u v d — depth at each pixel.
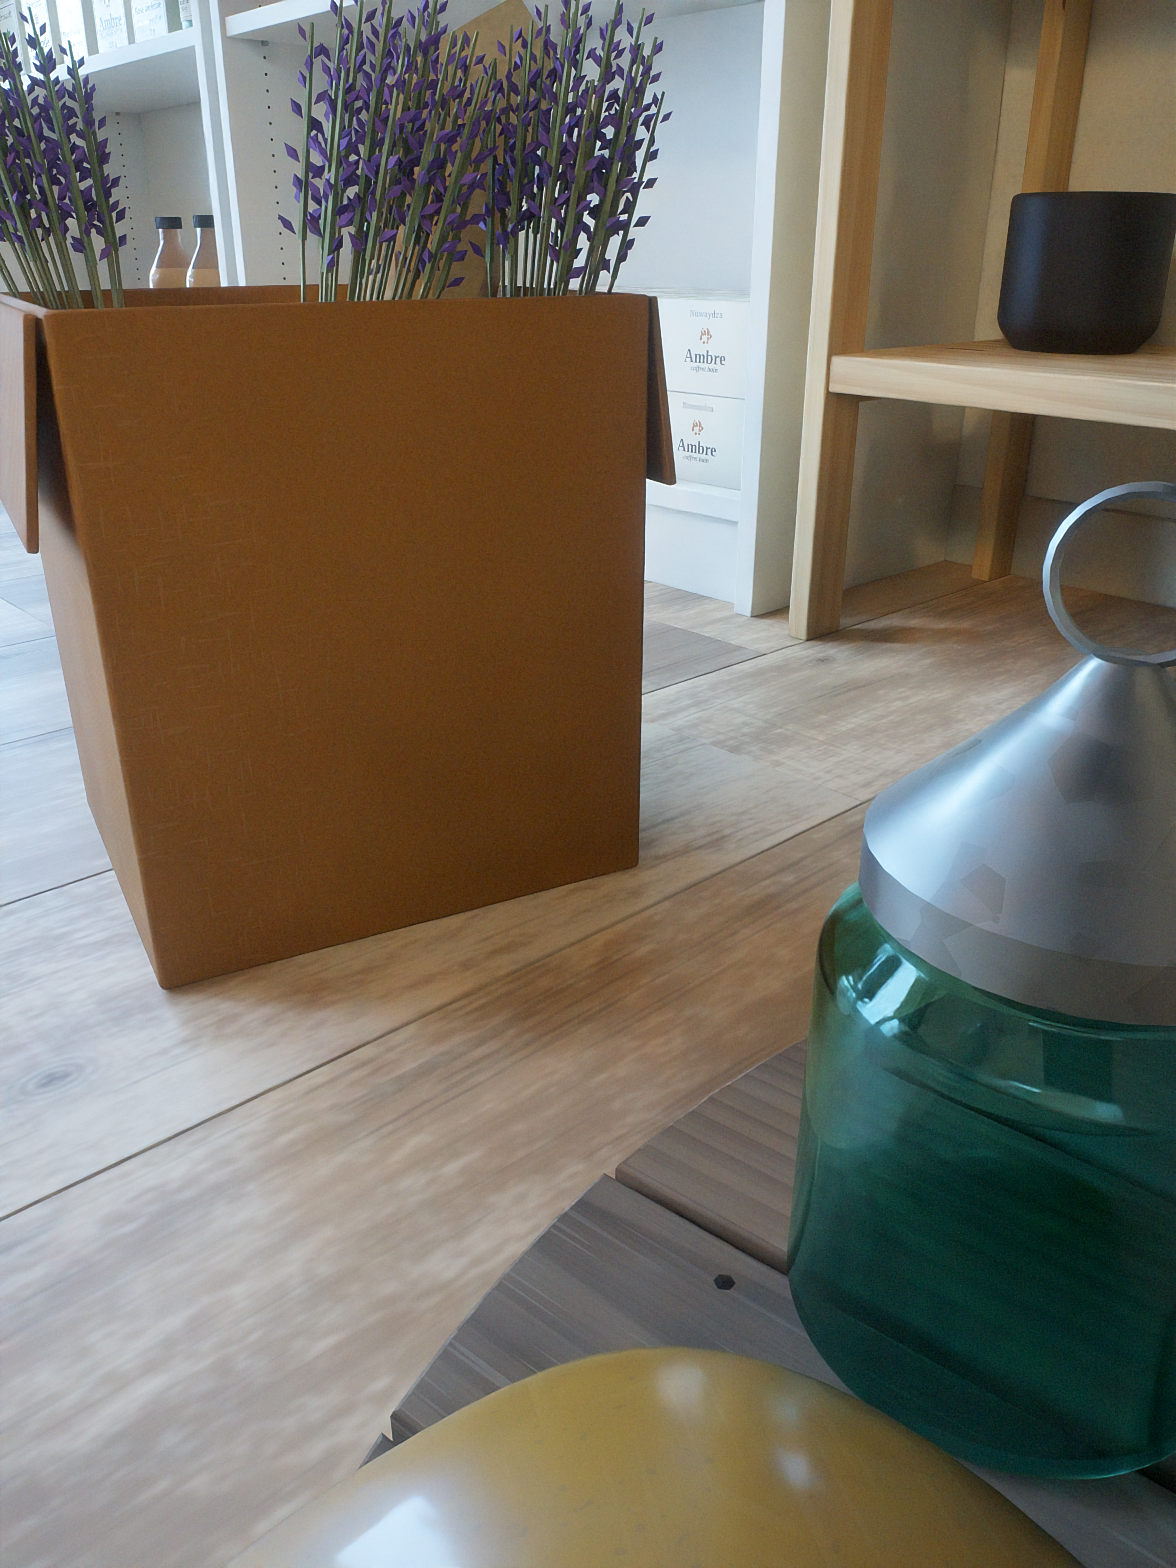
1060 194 0.779
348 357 0.415
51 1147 0.390
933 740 0.710
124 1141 0.393
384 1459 0.174
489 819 0.515
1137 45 0.871
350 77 0.403
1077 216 0.776
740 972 0.485
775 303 0.848
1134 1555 0.235
